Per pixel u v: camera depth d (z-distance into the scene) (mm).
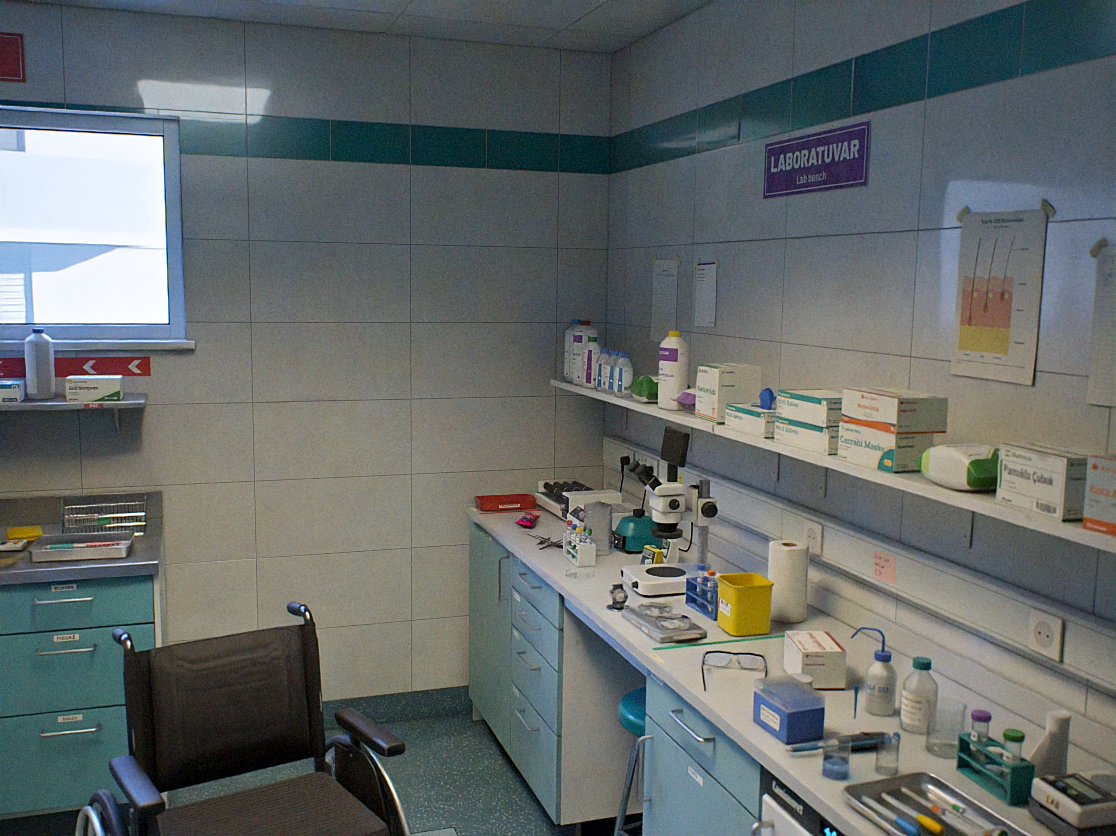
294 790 2595
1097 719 2075
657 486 3058
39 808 3359
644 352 4086
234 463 4036
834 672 2368
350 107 4006
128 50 3741
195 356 3942
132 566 3335
